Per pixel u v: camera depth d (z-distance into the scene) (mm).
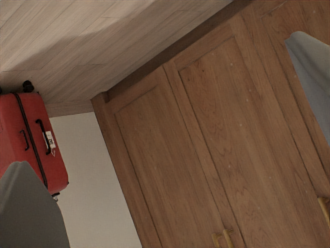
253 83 2351
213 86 2502
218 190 2542
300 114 2204
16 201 78
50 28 2000
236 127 2440
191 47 2554
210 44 2476
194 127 2598
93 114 3122
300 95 2203
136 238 2985
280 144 2285
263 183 2375
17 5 1734
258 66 2314
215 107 2508
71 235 2709
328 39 2091
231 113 2450
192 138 2615
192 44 2548
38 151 2291
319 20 2107
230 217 2512
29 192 83
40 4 1788
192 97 2596
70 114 2999
